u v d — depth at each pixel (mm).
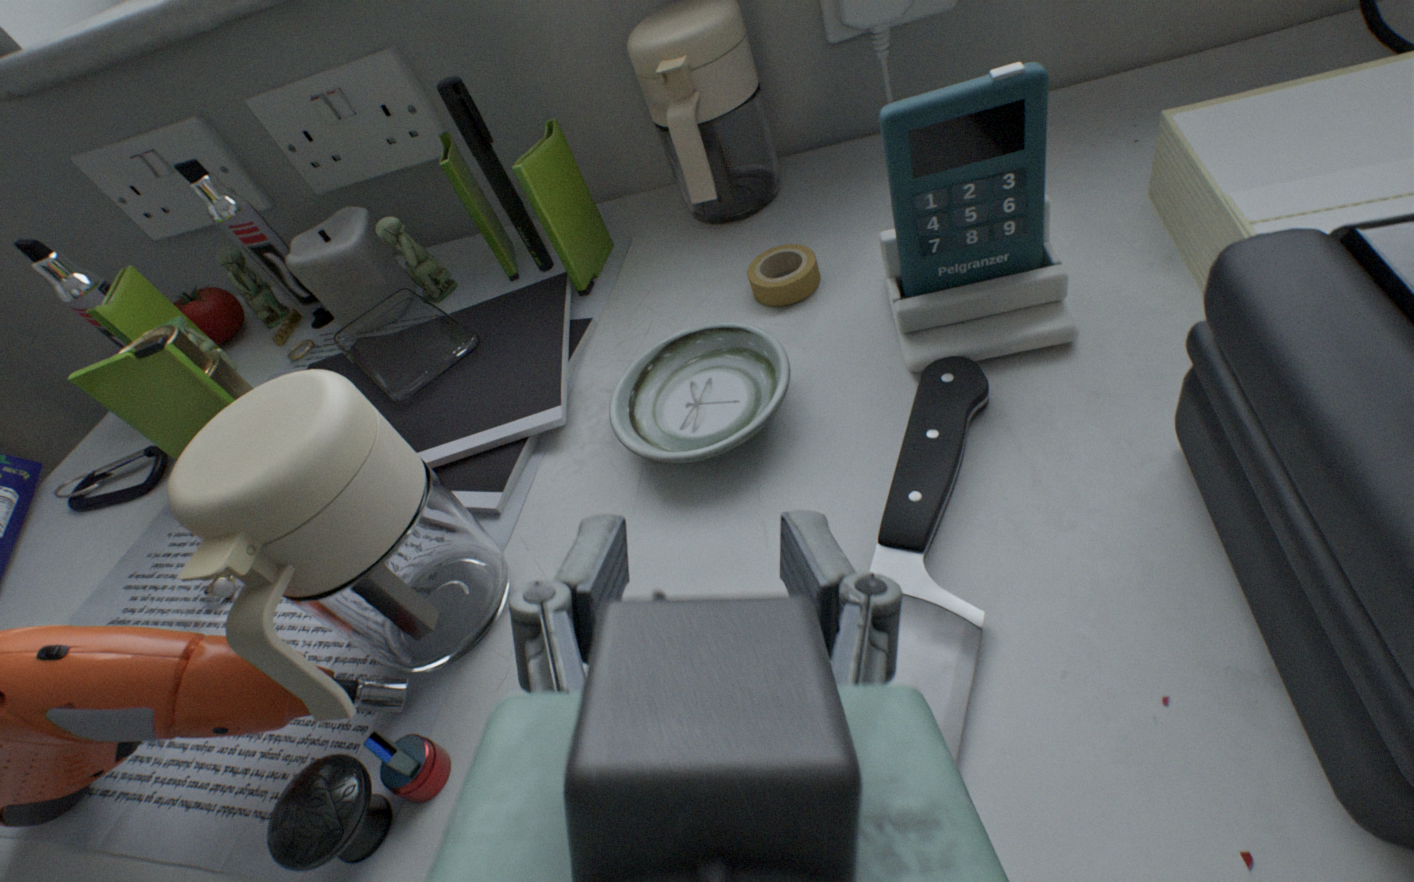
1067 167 425
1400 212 263
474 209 498
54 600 447
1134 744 219
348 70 528
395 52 517
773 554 306
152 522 472
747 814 72
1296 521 190
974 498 294
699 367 390
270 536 239
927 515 281
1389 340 176
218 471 242
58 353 813
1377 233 199
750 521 322
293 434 243
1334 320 185
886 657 158
